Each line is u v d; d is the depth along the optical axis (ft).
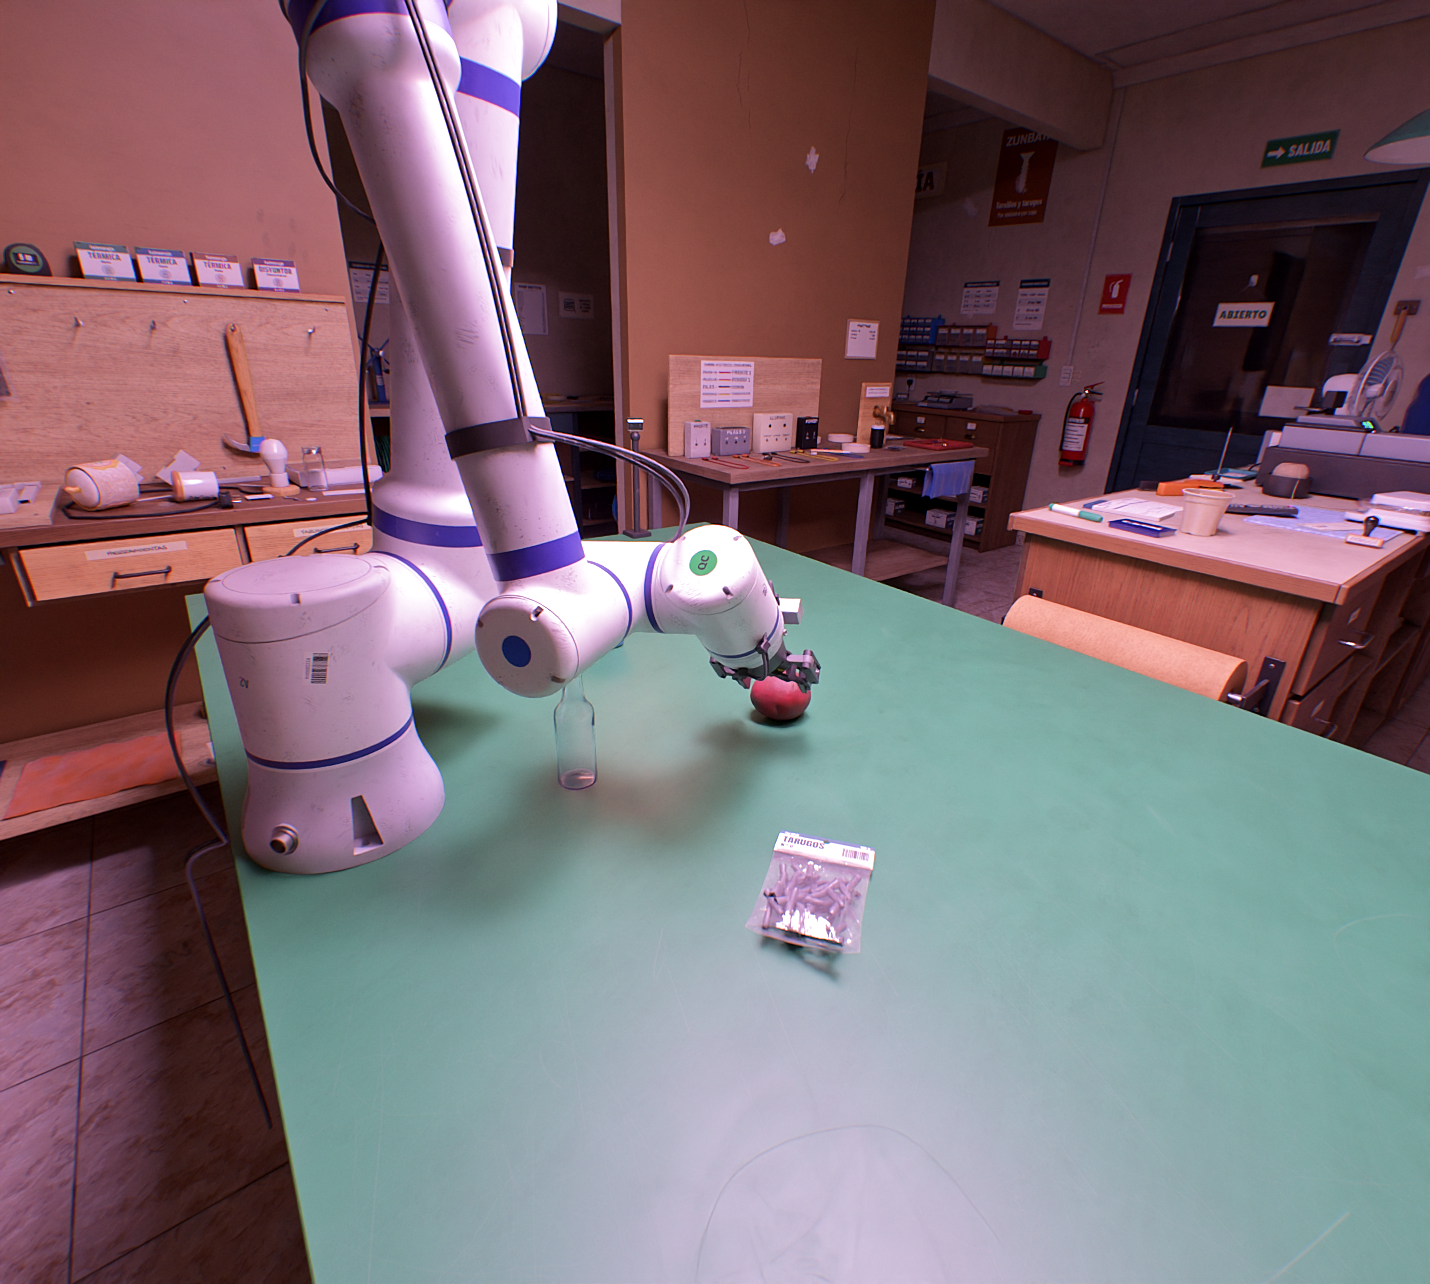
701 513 10.231
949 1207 1.485
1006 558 15.487
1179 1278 1.385
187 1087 4.089
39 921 5.174
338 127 12.027
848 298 10.695
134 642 6.552
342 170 12.243
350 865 2.353
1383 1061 1.837
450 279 1.809
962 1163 1.567
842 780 2.945
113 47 5.328
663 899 2.277
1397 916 2.329
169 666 6.781
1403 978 2.091
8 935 5.047
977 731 3.371
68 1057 4.229
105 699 6.551
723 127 8.577
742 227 9.174
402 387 2.413
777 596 2.980
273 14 5.814
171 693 2.412
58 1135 3.823
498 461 1.941
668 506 9.830
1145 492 6.320
